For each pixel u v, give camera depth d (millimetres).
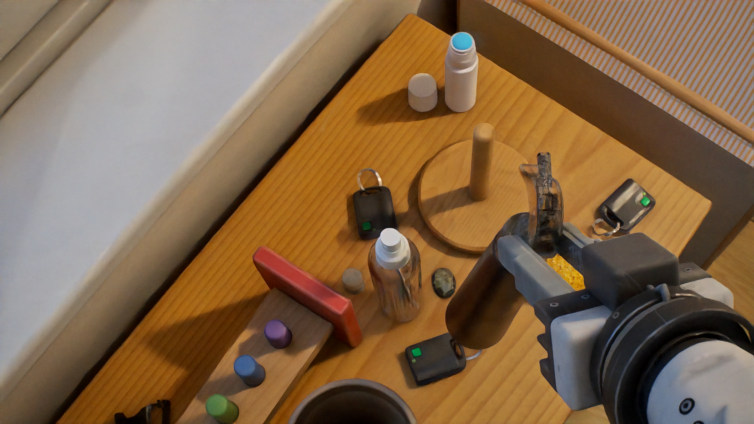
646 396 350
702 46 924
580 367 379
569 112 936
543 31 994
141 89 737
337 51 964
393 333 861
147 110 730
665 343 351
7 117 735
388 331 862
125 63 747
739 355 333
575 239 495
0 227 699
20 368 665
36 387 830
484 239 873
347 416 796
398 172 920
